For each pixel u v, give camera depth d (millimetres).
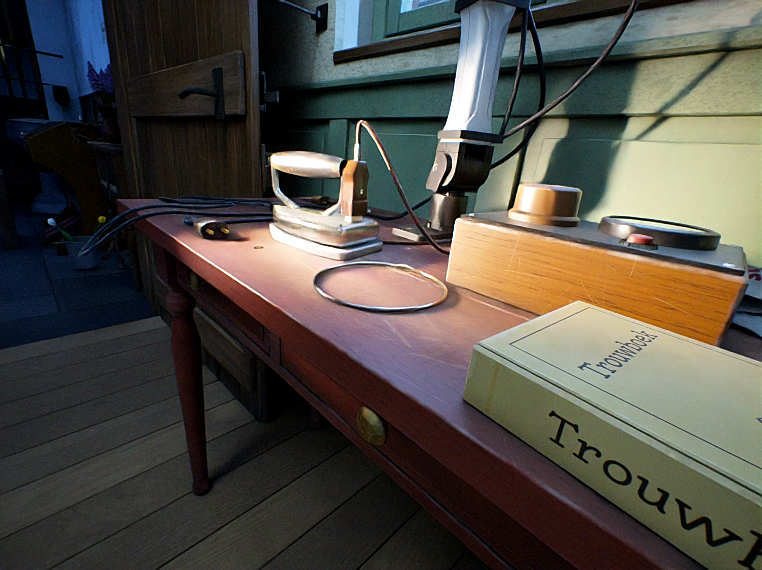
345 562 802
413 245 538
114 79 1639
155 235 520
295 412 1248
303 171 462
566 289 294
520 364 166
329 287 336
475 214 366
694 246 276
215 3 870
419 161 848
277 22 1132
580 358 176
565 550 142
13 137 3479
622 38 529
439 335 262
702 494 115
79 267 2330
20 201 4099
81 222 2731
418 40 768
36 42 3759
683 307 242
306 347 262
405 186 892
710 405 148
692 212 517
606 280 272
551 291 303
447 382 206
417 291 347
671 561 119
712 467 116
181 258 447
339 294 321
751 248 481
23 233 3010
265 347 463
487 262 341
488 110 522
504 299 335
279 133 1260
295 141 1198
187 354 773
